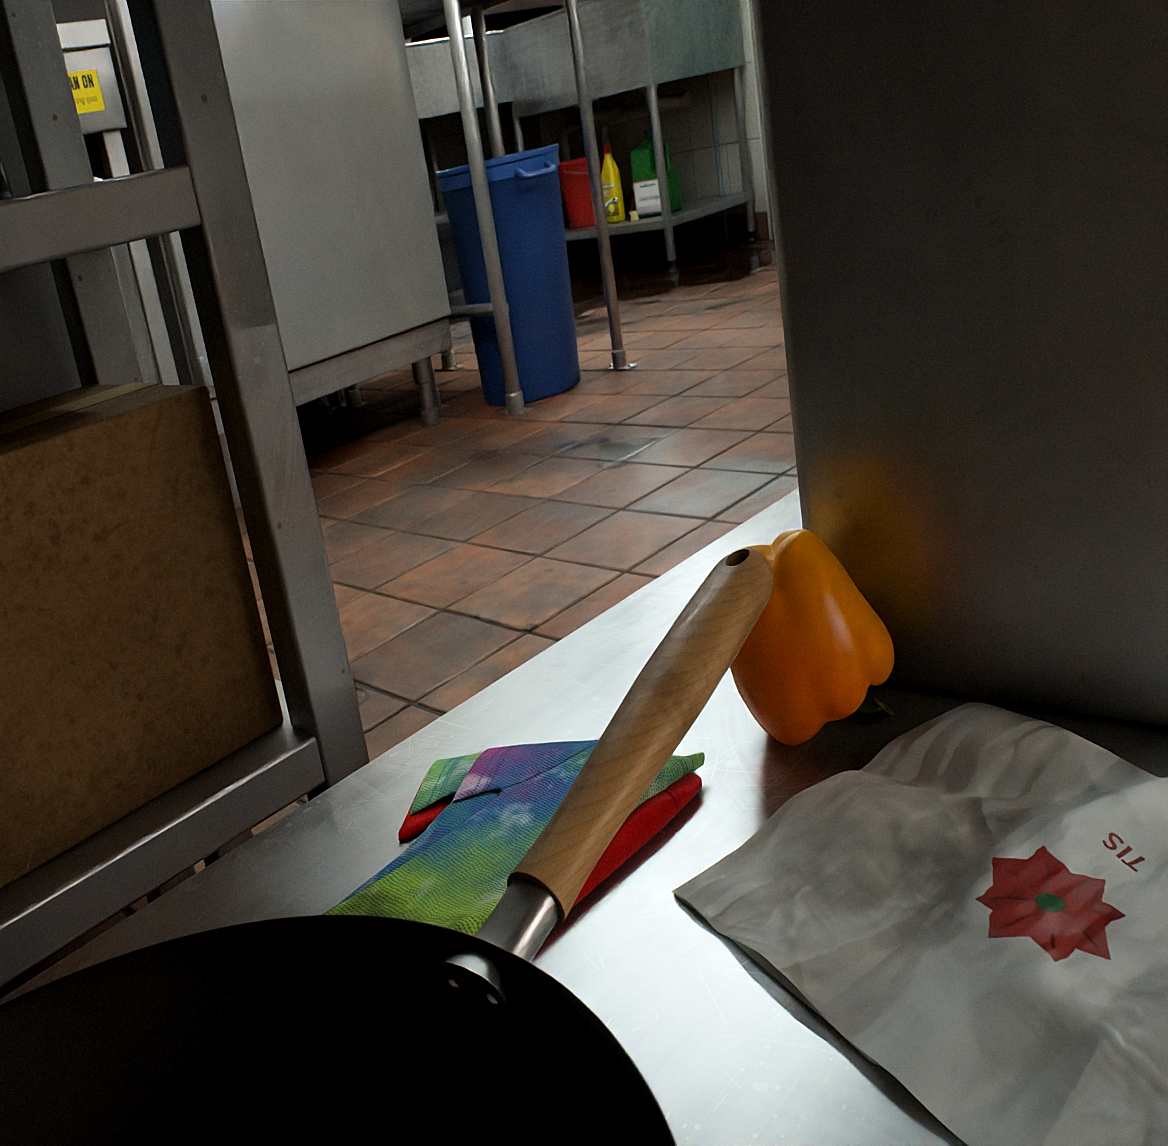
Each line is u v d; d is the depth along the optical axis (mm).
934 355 585
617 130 5384
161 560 721
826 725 642
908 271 581
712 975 478
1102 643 571
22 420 760
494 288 2774
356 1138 368
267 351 717
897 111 561
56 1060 381
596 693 737
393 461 2662
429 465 2558
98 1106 381
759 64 603
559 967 503
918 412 599
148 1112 382
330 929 386
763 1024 447
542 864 377
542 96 4809
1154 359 517
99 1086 382
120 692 709
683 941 502
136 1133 380
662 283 4420
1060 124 515
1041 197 529
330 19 2538
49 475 668
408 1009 370
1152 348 517
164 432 716
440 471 2487
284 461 732
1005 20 517
